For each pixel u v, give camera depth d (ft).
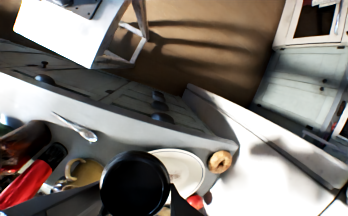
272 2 3.415
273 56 4.097
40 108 0.707
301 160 0.658
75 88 1.207
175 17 3.181
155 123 0.982
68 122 0.798
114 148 0.951
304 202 0.522
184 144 1.068
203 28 3.435
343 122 1.773
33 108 0.691
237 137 1.366
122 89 1.995
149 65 3.536
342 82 1.630
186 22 3.288
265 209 0.747
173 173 1.145
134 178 0.296
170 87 3.890
